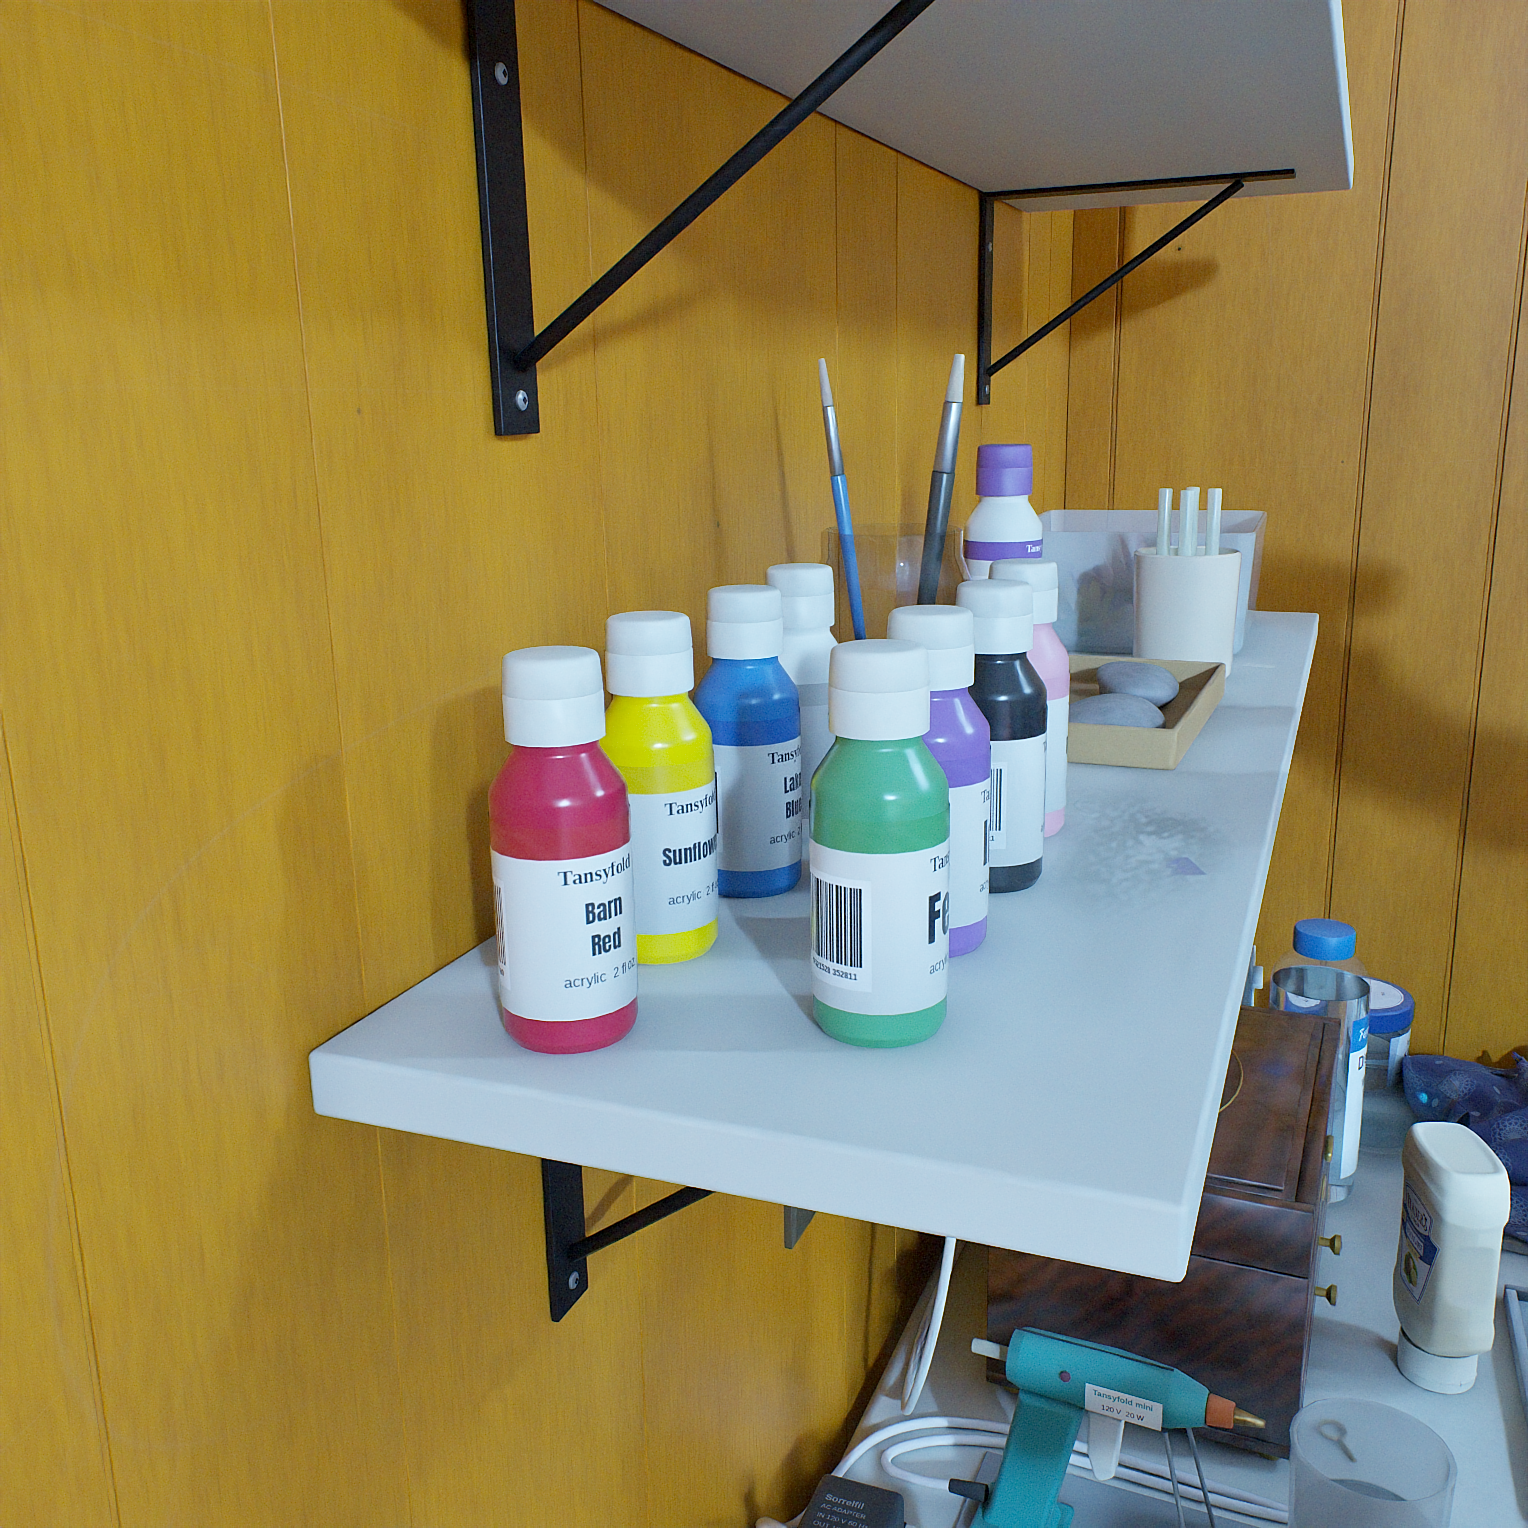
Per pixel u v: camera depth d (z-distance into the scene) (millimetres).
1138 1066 356
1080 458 1280
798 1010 393
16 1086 295
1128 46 548
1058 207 1031
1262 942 1320
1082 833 543
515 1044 376
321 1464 398
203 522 331
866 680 350
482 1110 357
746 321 609
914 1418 840
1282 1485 785
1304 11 504
